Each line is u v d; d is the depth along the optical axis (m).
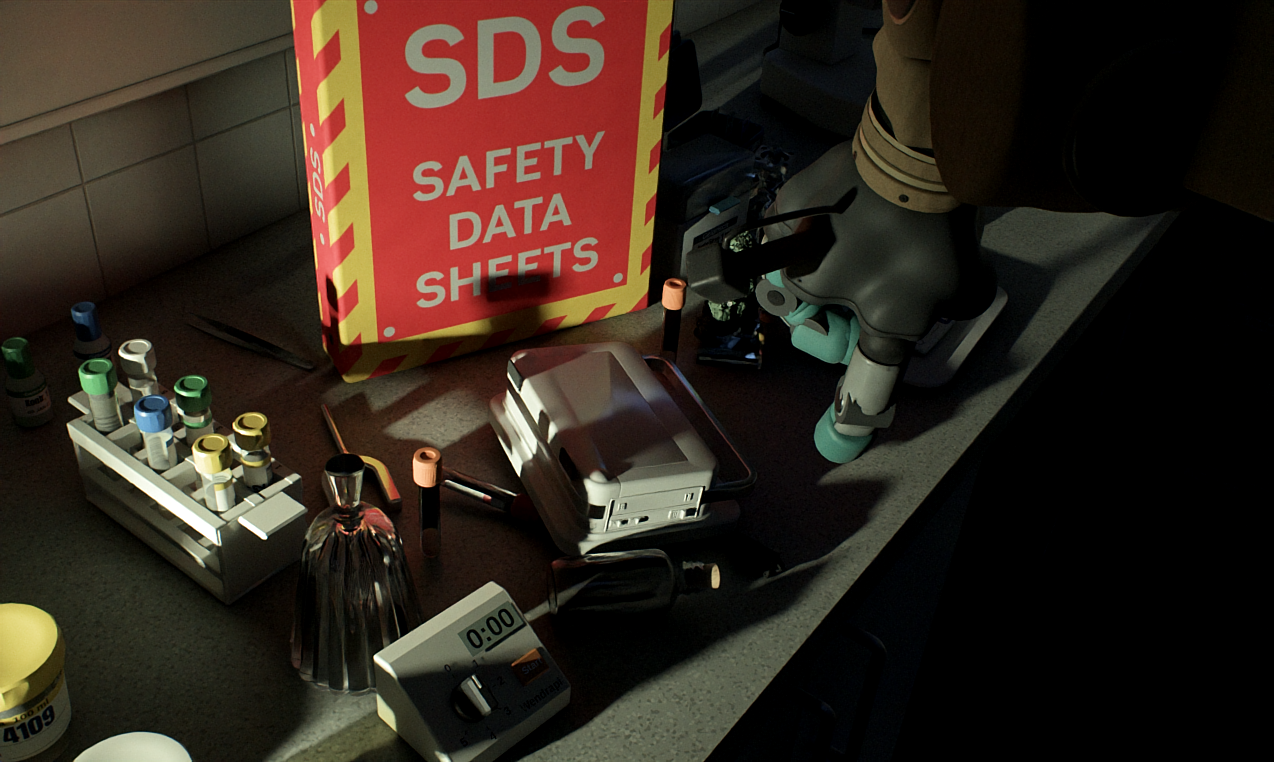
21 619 0.620
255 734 0.658
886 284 0.536
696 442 0.793
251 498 0.715
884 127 0.512
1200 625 1.785
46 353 0.920
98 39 0.827
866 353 0.554
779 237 0.589
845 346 0.616
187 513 0.706
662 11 0.874
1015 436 1.412
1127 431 1.716
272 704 0.675
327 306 0.902
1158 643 1.840
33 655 0.601
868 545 0.809
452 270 0.904
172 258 1.021
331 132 0.797
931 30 0.445
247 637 0.712
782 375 0.960
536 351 0.852
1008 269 1.118
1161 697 1.908
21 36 0.782
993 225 1.186
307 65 0.792
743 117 1.352
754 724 0.714
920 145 0.491
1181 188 0.359
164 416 0.712
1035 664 1.946
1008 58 0.352
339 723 0.668
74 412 0.866
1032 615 2.033
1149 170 0.354
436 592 0.750
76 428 0.756
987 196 0.374
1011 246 1.154
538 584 0.761
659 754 0.665
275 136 1.060
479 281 0.922
